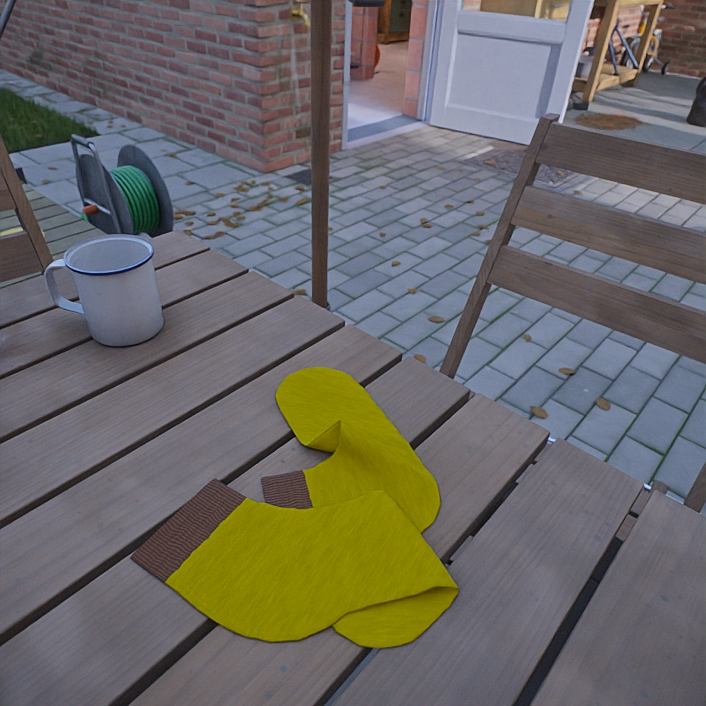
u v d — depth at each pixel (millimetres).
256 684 320
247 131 3025
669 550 404
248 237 2433
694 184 775
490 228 2611
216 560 379
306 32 2753
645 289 2208
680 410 1641
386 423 492
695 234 776
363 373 551
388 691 320
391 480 429
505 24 3399
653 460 1470
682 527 420
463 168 3285
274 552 384
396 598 358
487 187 3044
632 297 819
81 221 1877
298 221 2582
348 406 507
